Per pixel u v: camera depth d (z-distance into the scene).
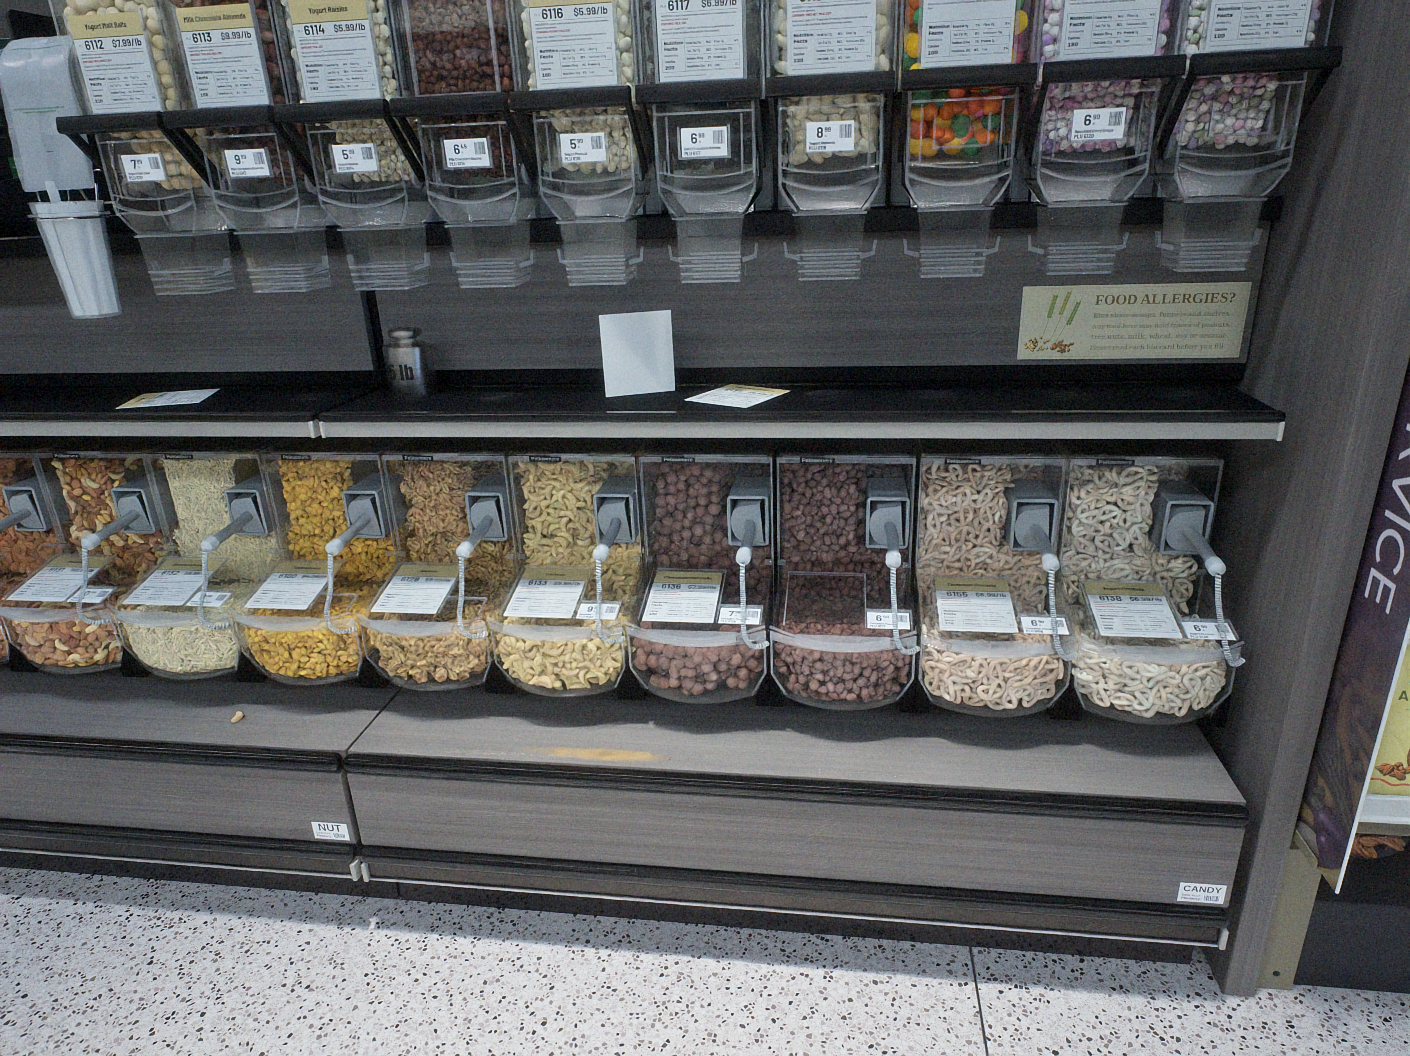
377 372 1.383
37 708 1.441
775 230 1.202
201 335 1.399
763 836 1.228
